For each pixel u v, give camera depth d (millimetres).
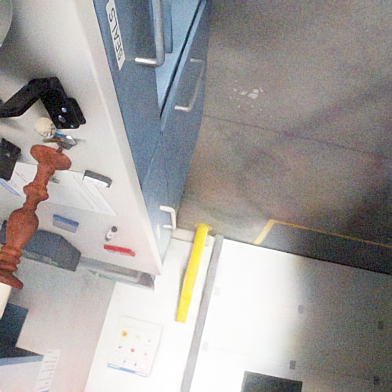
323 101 1579
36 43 339
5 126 528
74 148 546
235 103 1754
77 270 2419
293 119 1755
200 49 1129
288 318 3447
